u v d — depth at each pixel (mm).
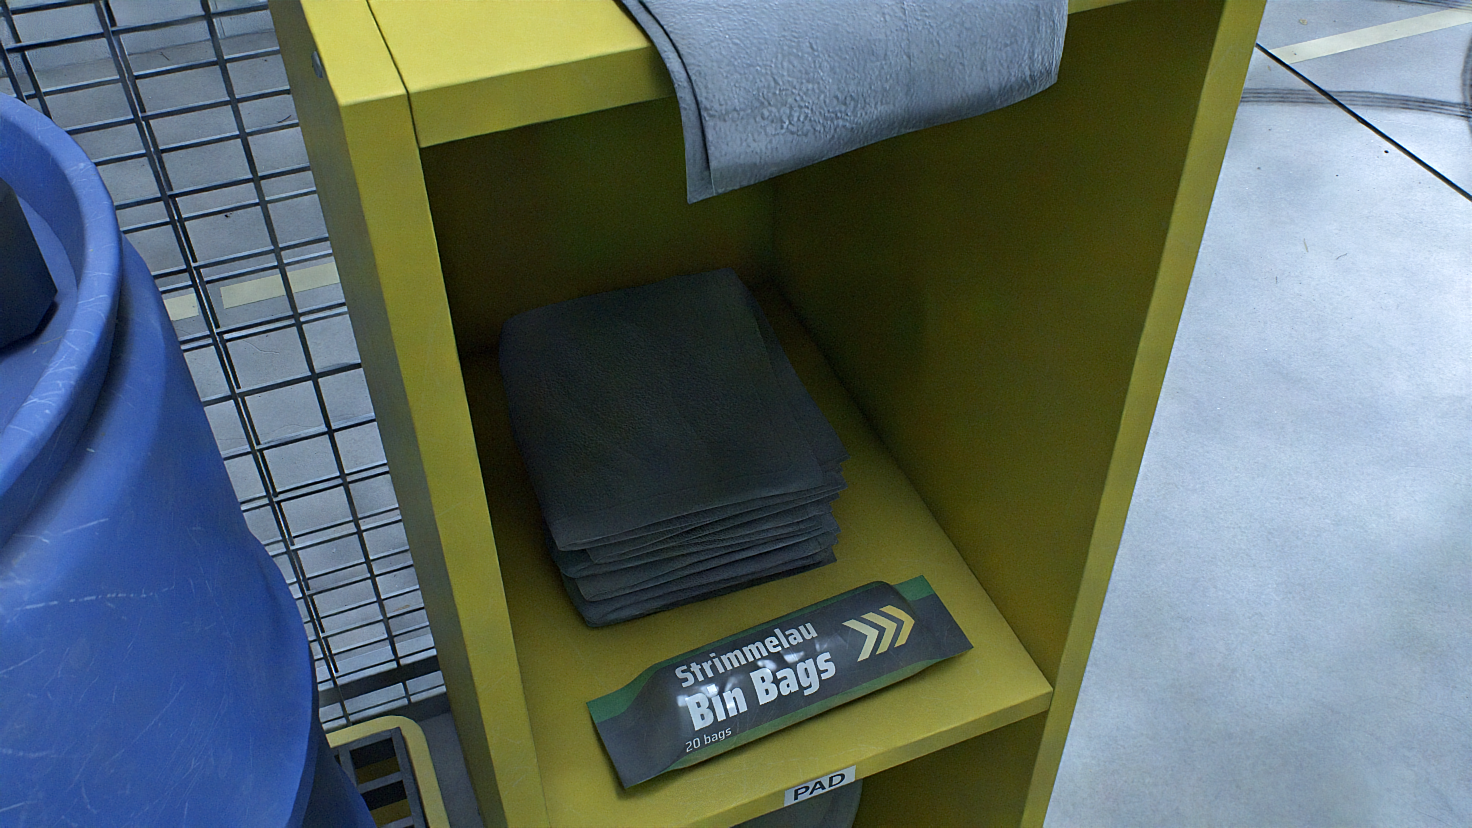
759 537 728
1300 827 1155
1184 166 491
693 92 367
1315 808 1168
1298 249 1755
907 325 758
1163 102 492
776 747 680
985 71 399
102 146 1934
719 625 735
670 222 892
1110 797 1176
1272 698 1250
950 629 704
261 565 592
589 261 887
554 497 701
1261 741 1217
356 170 366
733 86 368
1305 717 1235
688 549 721
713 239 915
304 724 573
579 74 373
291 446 1491
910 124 398
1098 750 1210
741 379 772
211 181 1869
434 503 455
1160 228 514
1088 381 592
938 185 678
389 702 1123
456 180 811
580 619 738
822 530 749
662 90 387
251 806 527
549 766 672
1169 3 475
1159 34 484
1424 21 2206
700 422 748
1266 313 1660
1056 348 611
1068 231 575
